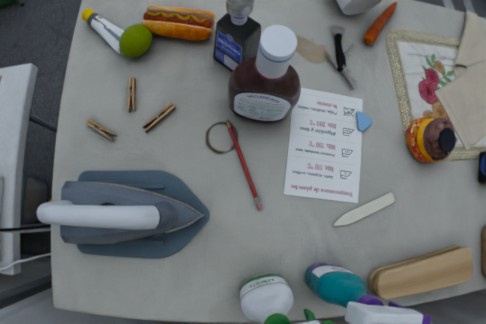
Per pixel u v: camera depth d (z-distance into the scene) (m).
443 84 0.521
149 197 0.442
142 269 0.466
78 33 0.533
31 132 1.424
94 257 0.468
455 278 0.425
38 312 0.645
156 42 0.528
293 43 0.270
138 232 0.427
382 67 0.525
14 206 0.644
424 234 0.476
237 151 0.491
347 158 0.495
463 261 0.429
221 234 0.476
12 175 0.648
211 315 0.456
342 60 0.511
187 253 0.471
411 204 0.485
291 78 0.354
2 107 0.676
